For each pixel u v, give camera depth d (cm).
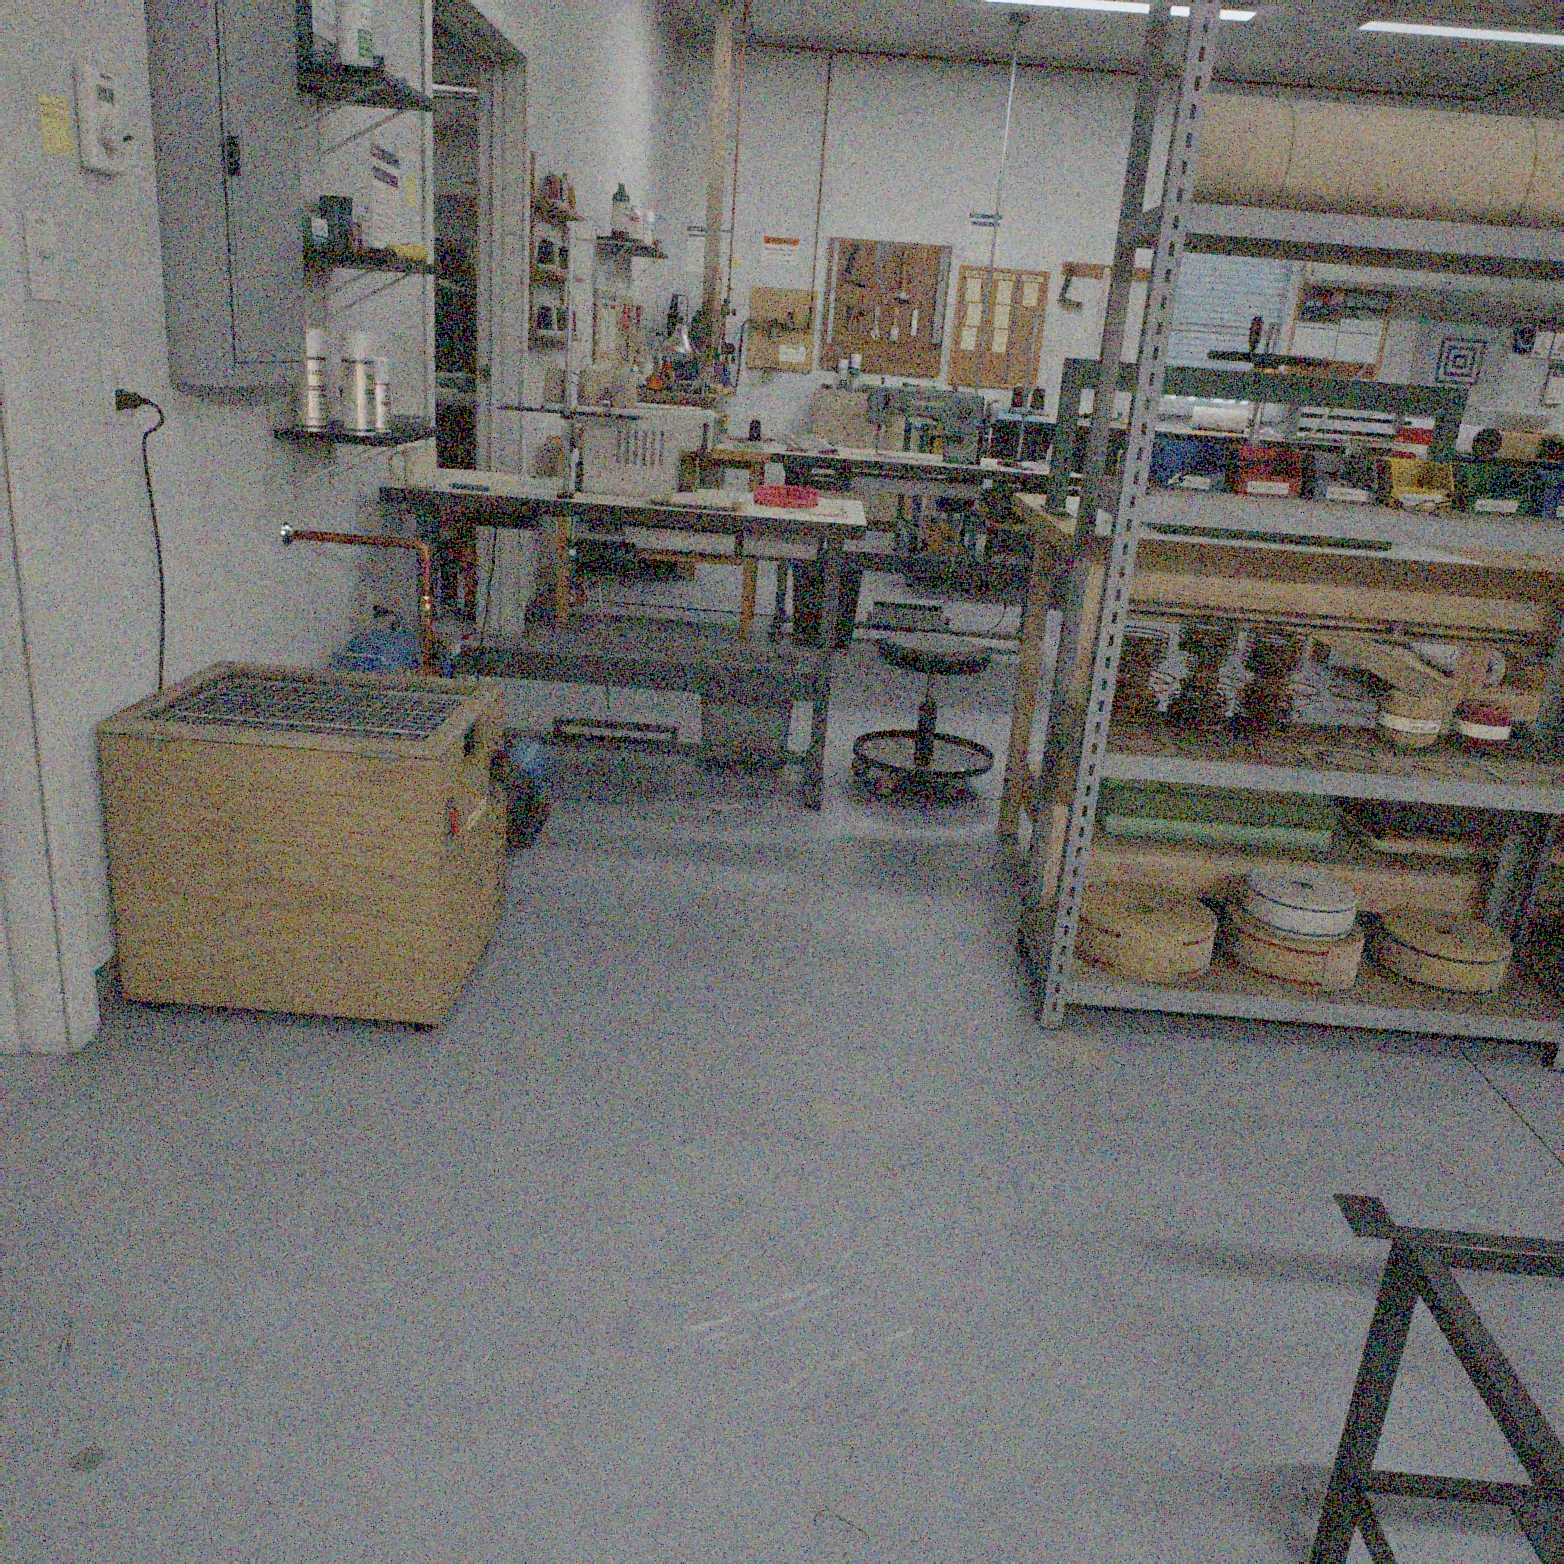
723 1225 182.2
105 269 203.0
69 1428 141.6
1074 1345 165.0
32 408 185.0
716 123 739.6
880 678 495.3
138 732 207.7
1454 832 282.1
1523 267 231.1
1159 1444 150.7
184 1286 163.2
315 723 223.6
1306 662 583.9
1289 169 207.8
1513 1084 236.5
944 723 441.1
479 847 241.8
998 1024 243.5
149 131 212.6
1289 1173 204.5
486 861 246.5
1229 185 209.8
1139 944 240.4
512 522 362.6
